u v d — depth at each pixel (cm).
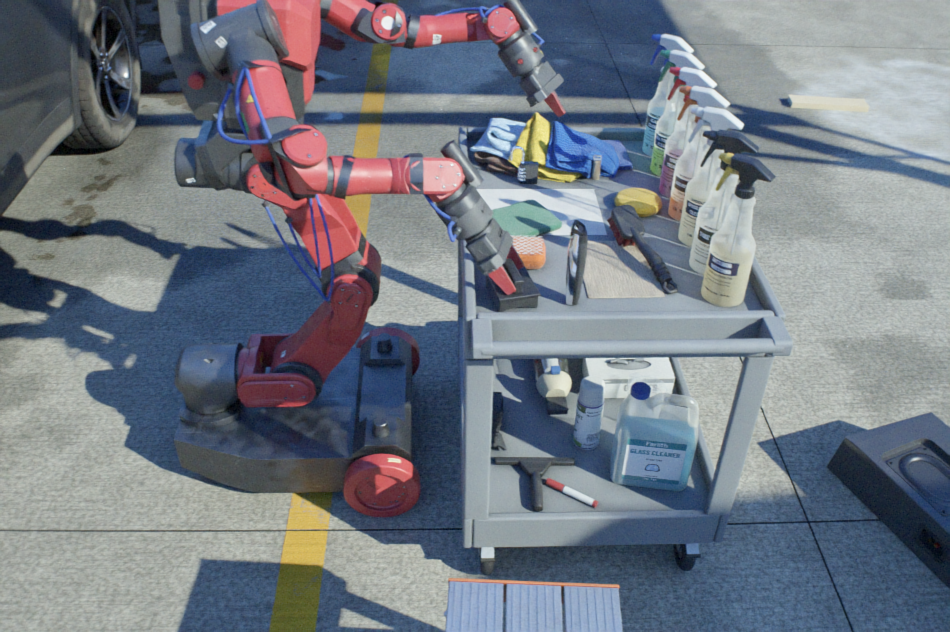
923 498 223.3
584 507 207.6
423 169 157.3
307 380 229.9
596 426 218.4
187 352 232.6
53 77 337.3
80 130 378.6
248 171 195.0
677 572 220.7
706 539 207.2
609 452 222.2
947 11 595.5
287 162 151.1
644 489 212.3
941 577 217.4
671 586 217.3
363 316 218.3
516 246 184.4
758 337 169.8
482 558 210.3
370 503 231.6
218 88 180.5
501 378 244.6
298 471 230.4
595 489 212.2
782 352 162.6
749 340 162.1
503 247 169.0
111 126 393.1
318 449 230.4
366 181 156.9
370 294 214.4
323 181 154.0
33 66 320.0
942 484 227.2
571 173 215.9
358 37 201.3
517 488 212.2
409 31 200.6
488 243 166.0
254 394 230.7
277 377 228.8
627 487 212.8
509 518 201.1
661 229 198.4
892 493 227.3
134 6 434.2
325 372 233.5
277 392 230.7
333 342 226.8
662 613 211.0
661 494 211.0
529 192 211.4
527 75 205.9
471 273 178.2
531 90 206.6
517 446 223.6
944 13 591.6
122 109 412.0
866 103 453.4
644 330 169.0
